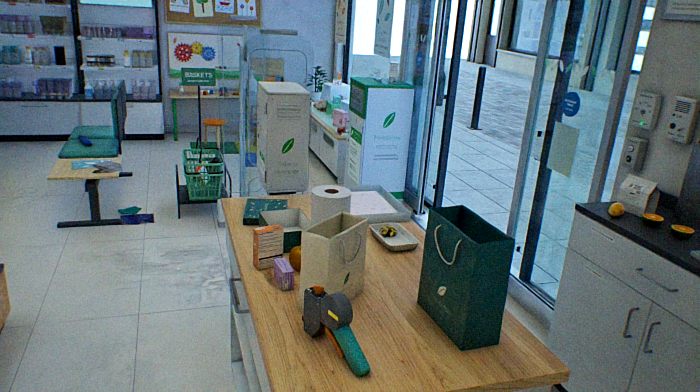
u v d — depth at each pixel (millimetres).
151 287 3279
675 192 2369
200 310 3080
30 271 3363
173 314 3025
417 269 1777
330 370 1268
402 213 2239
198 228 4128
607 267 2219
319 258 1428
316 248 1427
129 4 6121
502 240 1360
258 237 1661
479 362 1334
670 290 1903
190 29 6455
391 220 2160
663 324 1975
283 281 1583
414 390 1222
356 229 1502
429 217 1486
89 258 3569
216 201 4325
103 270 3434
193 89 6414
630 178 2322
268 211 1969
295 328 1418
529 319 3220
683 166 2326
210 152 6027
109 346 2722
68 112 5975
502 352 1379
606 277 2227
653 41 2441
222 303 3164
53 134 6003
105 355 2655
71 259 3541
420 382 1249
